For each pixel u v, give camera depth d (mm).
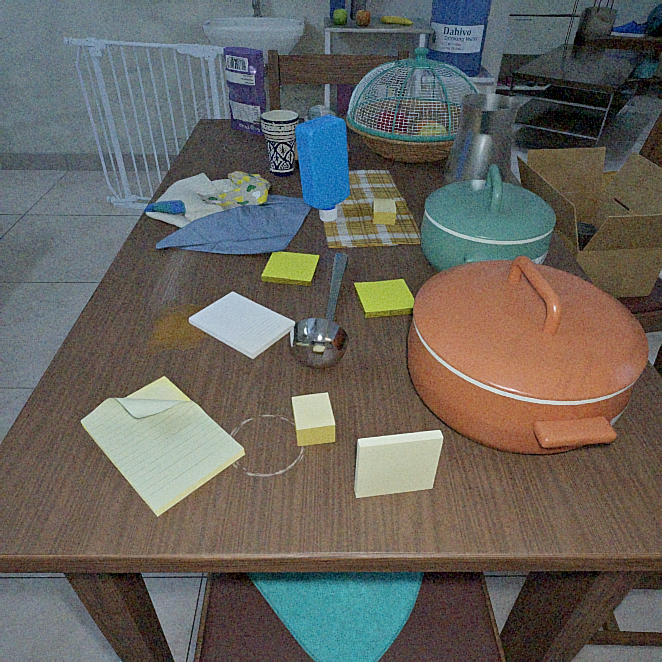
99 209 2671
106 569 465
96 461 533
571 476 527
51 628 1110
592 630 689
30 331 1890
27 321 1936
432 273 824
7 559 454
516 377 471
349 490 511
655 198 1265
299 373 640
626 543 472
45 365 1751
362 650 653
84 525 478
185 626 1117
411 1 2567
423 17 2610
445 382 512
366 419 583
